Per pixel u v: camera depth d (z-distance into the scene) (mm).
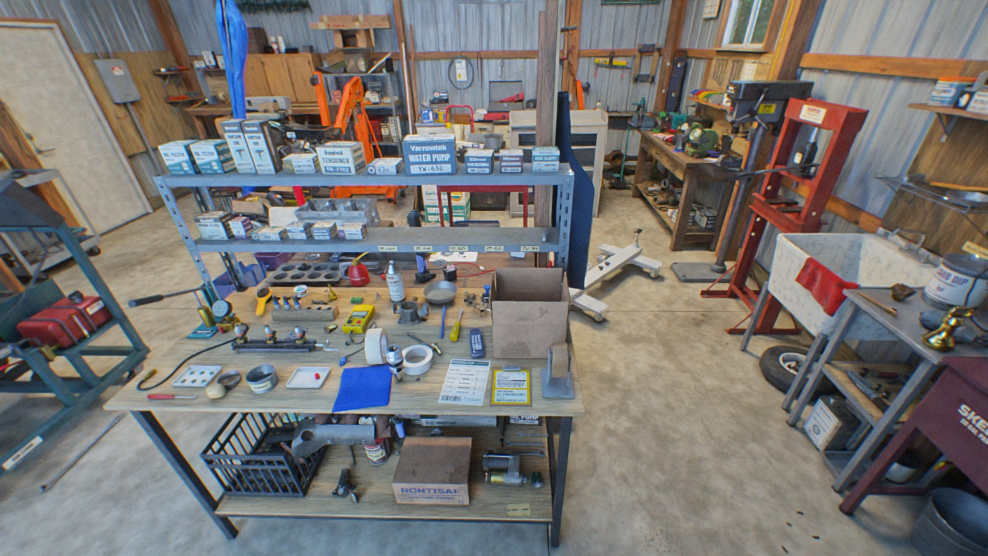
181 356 1415
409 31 5365
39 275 3578
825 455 1987
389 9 5251
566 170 1385
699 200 4614
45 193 3873
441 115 5336
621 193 5505
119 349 2494
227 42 3507
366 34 5022
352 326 1503
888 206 2272
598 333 2881
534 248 1476
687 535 1701
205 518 1789
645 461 2002
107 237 4458
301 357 1402
